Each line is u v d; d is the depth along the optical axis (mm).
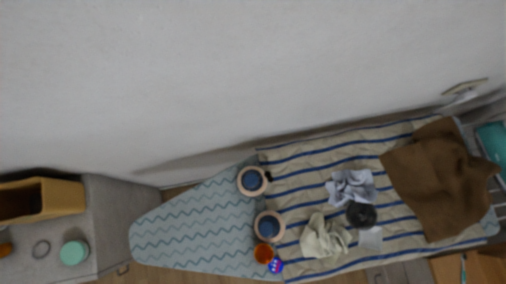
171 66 407
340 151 926
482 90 933
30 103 429
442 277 999
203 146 922
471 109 1243
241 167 911
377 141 932
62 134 577
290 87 576
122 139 686
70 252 866
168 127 667
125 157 860
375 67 560
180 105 553
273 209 883
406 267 1186
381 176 910
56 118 498
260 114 711
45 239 912
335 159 920
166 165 1107
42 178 754
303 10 342
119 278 1673
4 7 254
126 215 1196
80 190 916
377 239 849
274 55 435
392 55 520
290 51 433
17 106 430
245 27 352
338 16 368
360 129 946
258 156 914
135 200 1329
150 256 850
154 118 593
